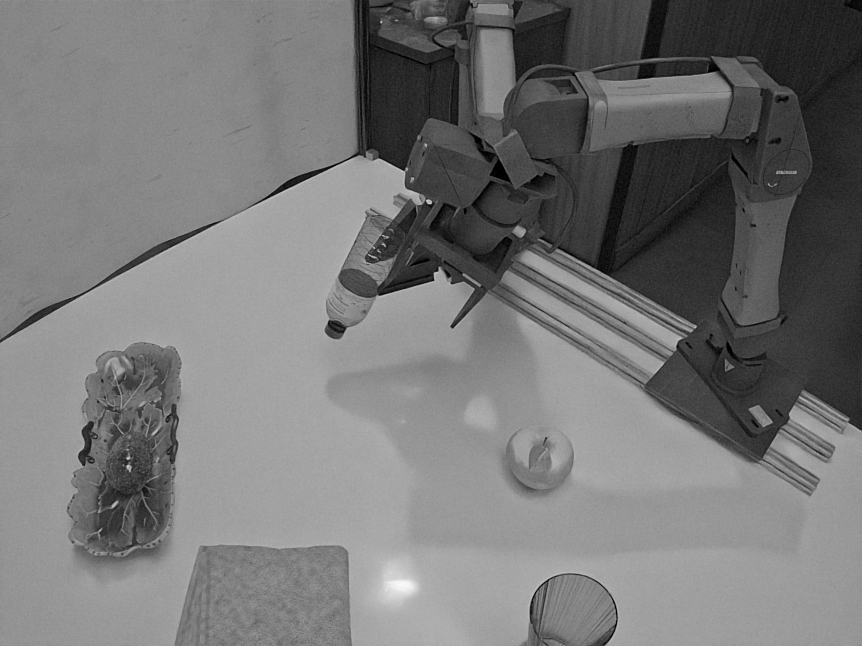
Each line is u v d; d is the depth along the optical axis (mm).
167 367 898
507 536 751
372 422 866
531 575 715
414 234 759
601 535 752
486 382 923
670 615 677
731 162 672
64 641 621
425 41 1492
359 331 989
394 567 718
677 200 2511
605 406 897
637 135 590
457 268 702
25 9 734
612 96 569
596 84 583
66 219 946
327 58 1186
